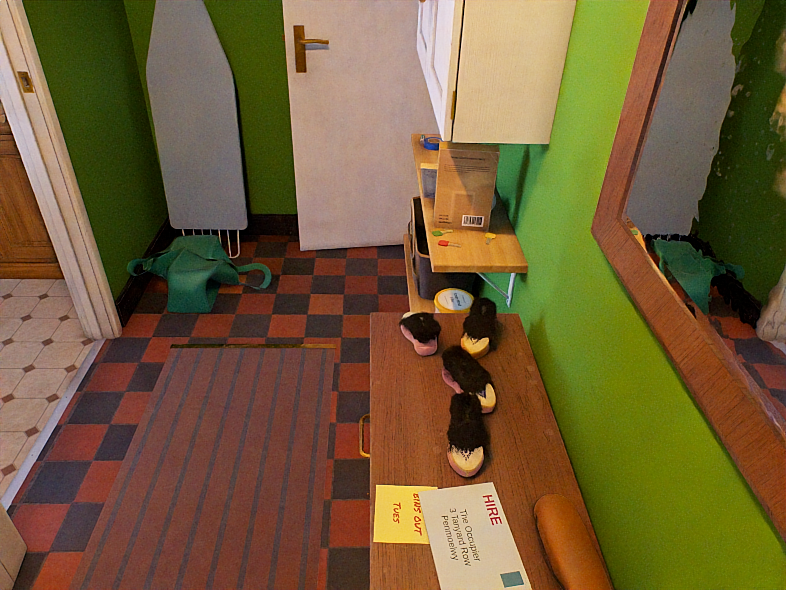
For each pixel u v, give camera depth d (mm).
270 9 2412
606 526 824
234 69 2545
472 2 950
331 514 1700
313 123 2529
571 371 969
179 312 2455
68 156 1920
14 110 1778
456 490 844
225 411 2008
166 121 2486
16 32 1654
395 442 917
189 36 2333
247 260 2809
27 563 1549
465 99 1041
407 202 2834
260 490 1754
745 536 522
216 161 2576
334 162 2649
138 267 2519
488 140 1087
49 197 1935
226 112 2479
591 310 884
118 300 2320
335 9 2284
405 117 2586
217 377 2142
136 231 2520
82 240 2047
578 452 935
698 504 596
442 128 1083
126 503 1702
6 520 1480
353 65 2419
